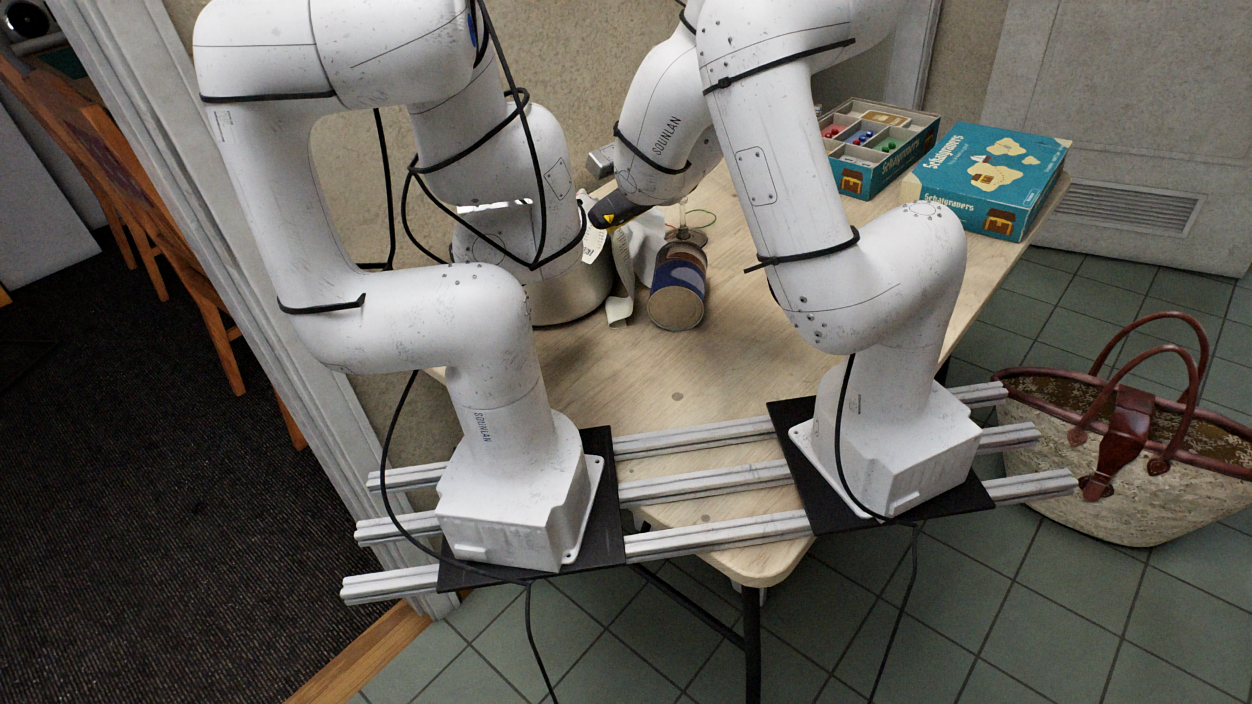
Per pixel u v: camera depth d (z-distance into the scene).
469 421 0.561
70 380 2.147
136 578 1.551
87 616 1.485
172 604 1.492
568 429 0.655
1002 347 1.906
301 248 0.462
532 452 0.592
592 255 0.889
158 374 2.133
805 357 0.855
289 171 0.445
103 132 1.236
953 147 1.138
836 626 1.333
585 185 1.264
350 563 1.537
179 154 0.734
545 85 1.101
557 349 0.908
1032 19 1.881
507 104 0.558
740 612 1.372
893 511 0.617
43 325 2.409
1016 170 1.060
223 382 2.075
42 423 1.997
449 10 0.403
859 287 0.452
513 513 0.584
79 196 2.881
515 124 0.546
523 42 1.036
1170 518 1.297
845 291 0.452
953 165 1.089
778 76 0.409
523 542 0.595
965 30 2.233
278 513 1.665
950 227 0.510
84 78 2.110
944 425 0.619
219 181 0.773
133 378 2.128
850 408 0.634
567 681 1.294
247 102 0.407
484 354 0.508
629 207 0.767
